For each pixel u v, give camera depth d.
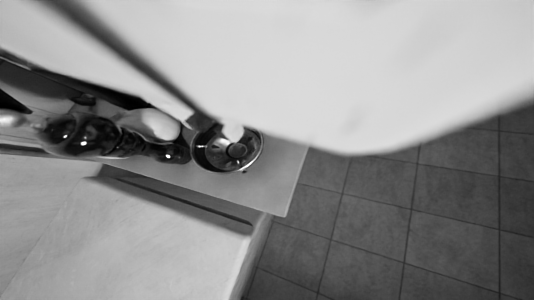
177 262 0.222
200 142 0.185
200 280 0.208
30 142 0.297
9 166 0.288
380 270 0.784
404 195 0.866
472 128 0.898
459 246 0.748
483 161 0.836
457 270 0.723
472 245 0.739
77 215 0.294
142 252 0.240
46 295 0.252
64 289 0.249
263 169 0.189
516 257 0.695
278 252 0.913
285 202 0.170
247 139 0.192
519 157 0.808
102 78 0.057
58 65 0.060
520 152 0.813
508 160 0.814
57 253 0.275
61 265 0.265
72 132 0.097
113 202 0.284
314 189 0.983
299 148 0.187
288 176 0.179
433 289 0.721
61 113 0.323
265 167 0.189
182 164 0.215
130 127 0.167
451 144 0.896
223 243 0.217
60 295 0.247
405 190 0.872
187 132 0.236
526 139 0.826
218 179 0.198
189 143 0.228
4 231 0.307
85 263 0.256
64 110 0.325
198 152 0.180
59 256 0.272
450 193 0.823
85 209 0.294
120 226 0.264
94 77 0.059
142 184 0.370
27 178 0.312
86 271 0.250
